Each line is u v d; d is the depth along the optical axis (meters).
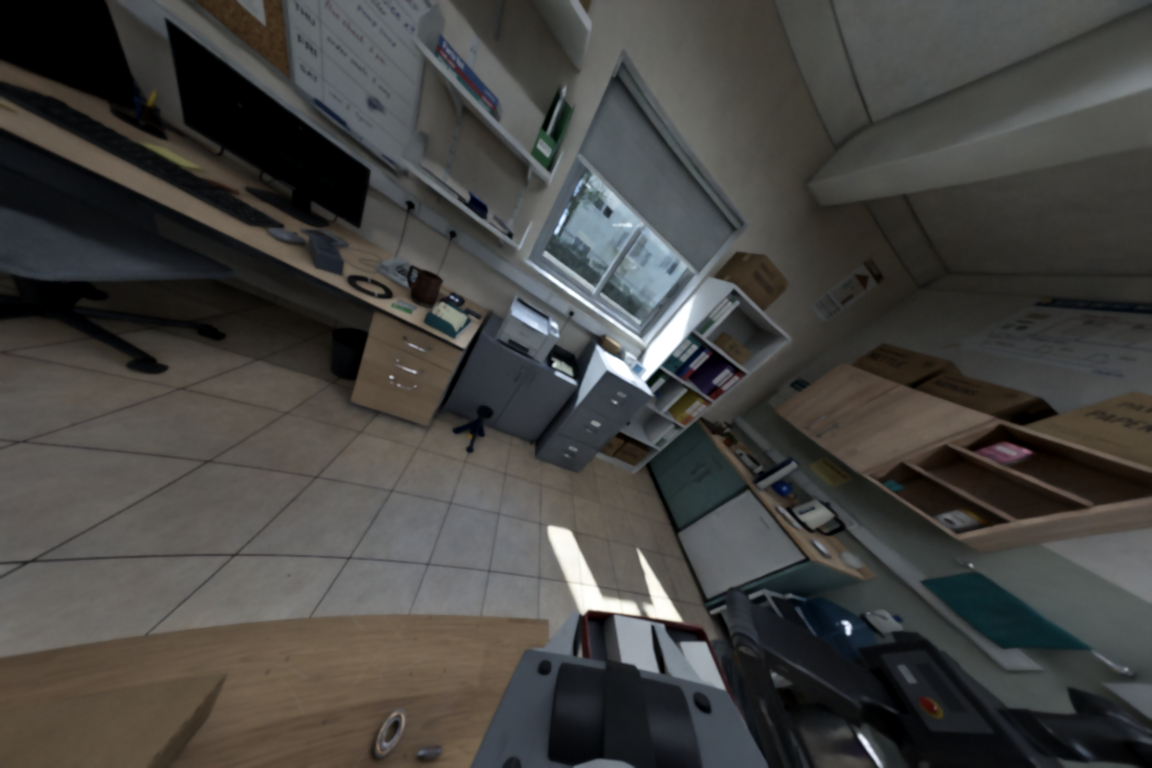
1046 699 1.433
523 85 1.368
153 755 0.271
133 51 1.309
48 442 0.991
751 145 1.597
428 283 1.347
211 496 1.026
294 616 0.921
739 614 1.276
